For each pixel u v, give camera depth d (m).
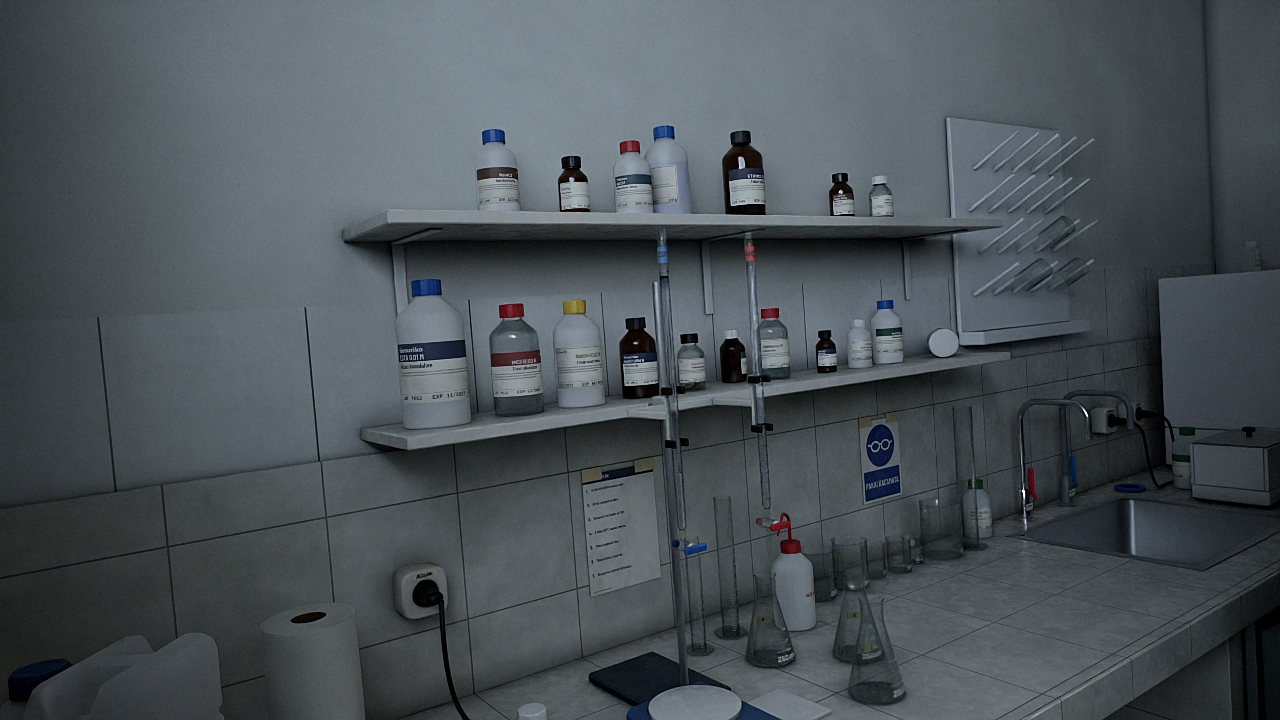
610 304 1.513
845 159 1.865
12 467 1.023
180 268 1.126
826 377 1.550
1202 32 2.881
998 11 2.199
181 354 1.126
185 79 1.130
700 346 1.630
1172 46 2.755
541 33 1.436
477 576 1.355
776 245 1.745
